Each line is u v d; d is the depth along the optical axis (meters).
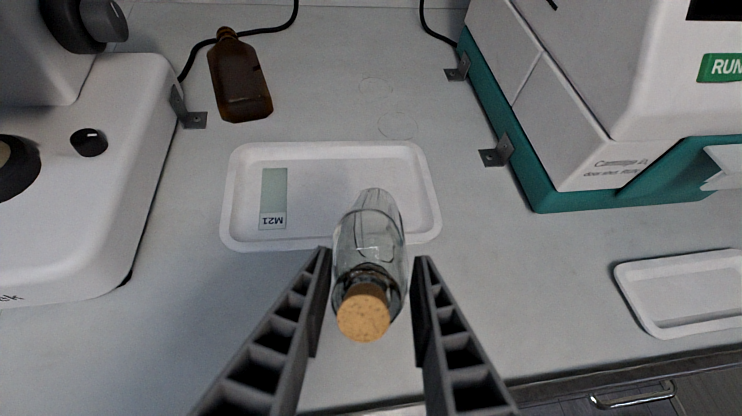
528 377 0.268
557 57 0.295
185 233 0.309
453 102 0.445
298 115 0.406
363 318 0.087
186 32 0.476
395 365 0.264
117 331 0.259
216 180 0.343
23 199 0.244
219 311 0.274
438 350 0.077
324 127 0.399
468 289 0.304
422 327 0.087
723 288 0.325
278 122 0.396
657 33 0.214
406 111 0.427
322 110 0.414
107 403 0.234
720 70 0.223
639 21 0.221
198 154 0.360
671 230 0.362
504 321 0.291
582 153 0.276
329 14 0.536
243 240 0.304
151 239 0.302
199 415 0.061
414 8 0.571
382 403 0.249
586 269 0.326
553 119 0.305
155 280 0.283
